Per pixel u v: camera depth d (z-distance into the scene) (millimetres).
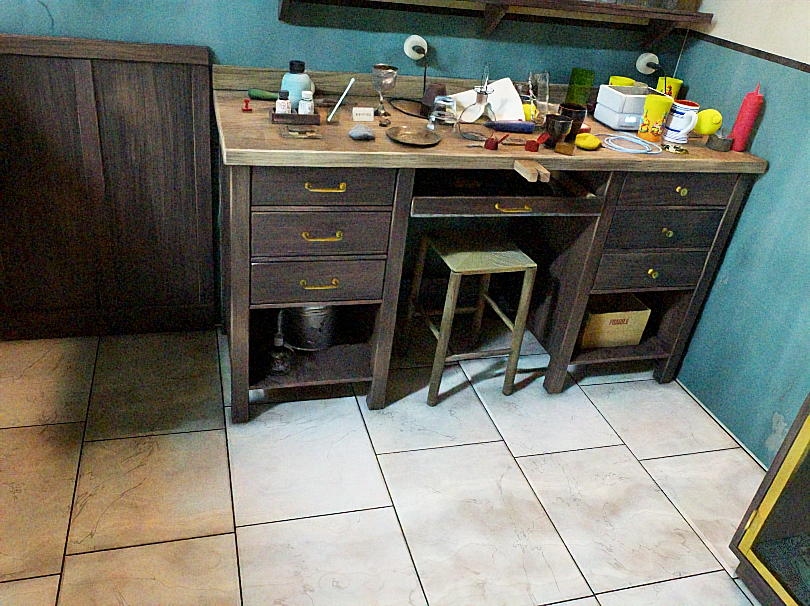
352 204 1775
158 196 2159
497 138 1905
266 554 1649
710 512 1943
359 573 1633
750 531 1657
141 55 1923
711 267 2243
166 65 1970
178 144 2094
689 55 2377
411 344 2516
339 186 1739
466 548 1733
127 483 1791
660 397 2405
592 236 2047
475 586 1638
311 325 2121
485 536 1774
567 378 2441
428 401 2209
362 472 1923
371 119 1931
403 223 1843
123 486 1781
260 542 1677
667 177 2008
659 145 2051
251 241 1753
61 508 1698
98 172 2063
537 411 2256
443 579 1645
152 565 1587
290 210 1737
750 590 1715
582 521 1858
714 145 2082
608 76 2387
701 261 2219
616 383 2453
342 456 1969
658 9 2146
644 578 1716
